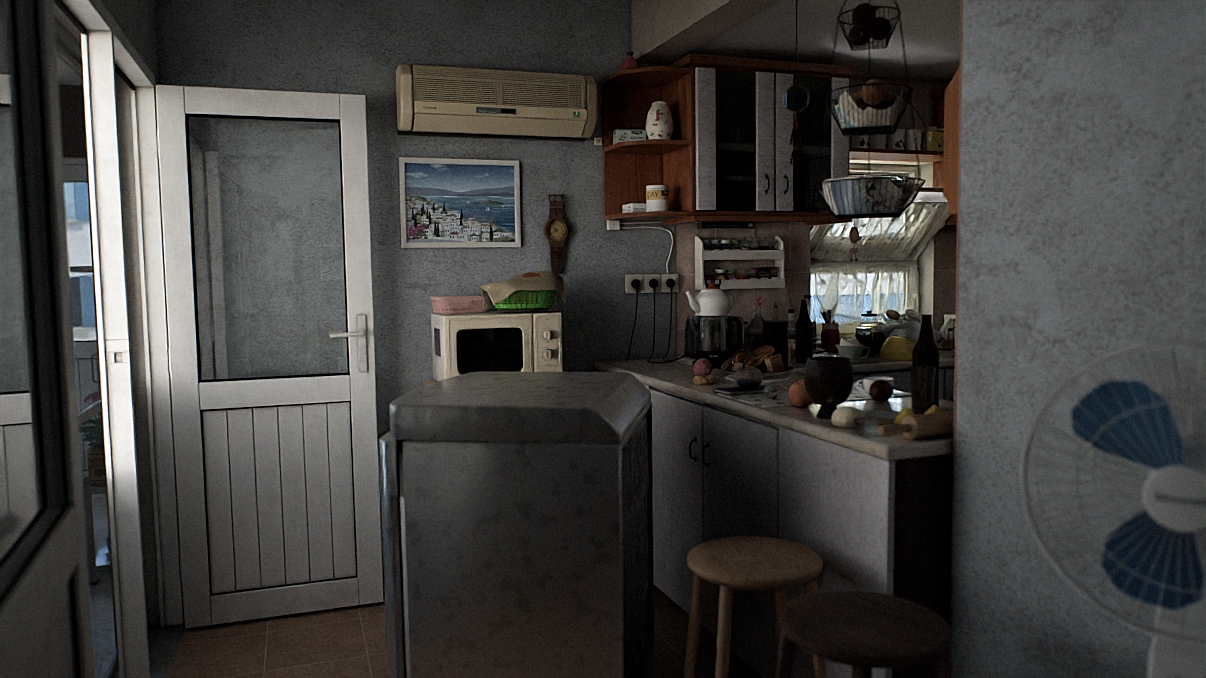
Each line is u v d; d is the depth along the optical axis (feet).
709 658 9.445
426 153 11.555
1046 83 5.560
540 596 7.055
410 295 11.612
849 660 5.014
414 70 10.891
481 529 7.091
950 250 14.583
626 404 7.876
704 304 11.483
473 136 11.653
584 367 12.517
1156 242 4.889
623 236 12.582
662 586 10.531
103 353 7.840
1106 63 5.142
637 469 8.164
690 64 11.650
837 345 11.977
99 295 7.797
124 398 7.952
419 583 7.217
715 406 8.983
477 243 11.806
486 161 11.767
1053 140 5.528
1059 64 5.459
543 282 10.973
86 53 7.632
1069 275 5.455
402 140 11.439
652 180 12.633
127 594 8.070
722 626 6.318
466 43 11.633
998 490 6.089
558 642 7.061
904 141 13.487
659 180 12.670
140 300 10.228
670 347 12.955
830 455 7.066
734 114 12.992
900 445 6.387
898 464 6.398
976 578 6.323
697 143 11.707
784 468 7.752
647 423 9.270
